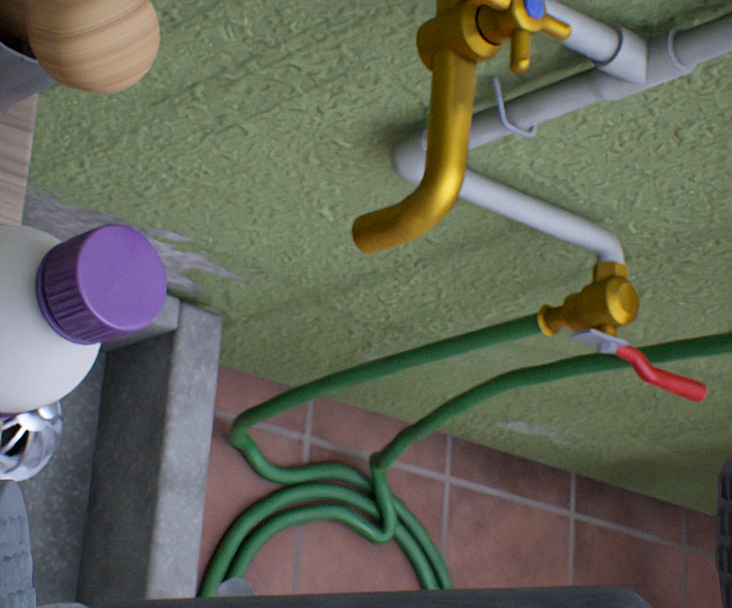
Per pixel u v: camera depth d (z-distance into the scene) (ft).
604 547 7.223
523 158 4.392
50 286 1.834
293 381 6.300
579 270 5.079
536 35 3.801
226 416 6.149
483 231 4.856
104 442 5.538
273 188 4.682
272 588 6.130
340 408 6.483
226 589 0.339
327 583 6.286
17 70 2.086
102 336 1.848
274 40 3.908
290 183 4.643
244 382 6.228
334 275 5.263
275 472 6.167
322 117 4.256
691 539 7.571
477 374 6.067
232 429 5.875
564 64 3.915
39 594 5.353
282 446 6.279
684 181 4.453
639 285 5.157
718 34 3.570
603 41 3.628
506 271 5.129
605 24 3.736
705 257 4.918
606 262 4.642
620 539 7.292
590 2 3.655
